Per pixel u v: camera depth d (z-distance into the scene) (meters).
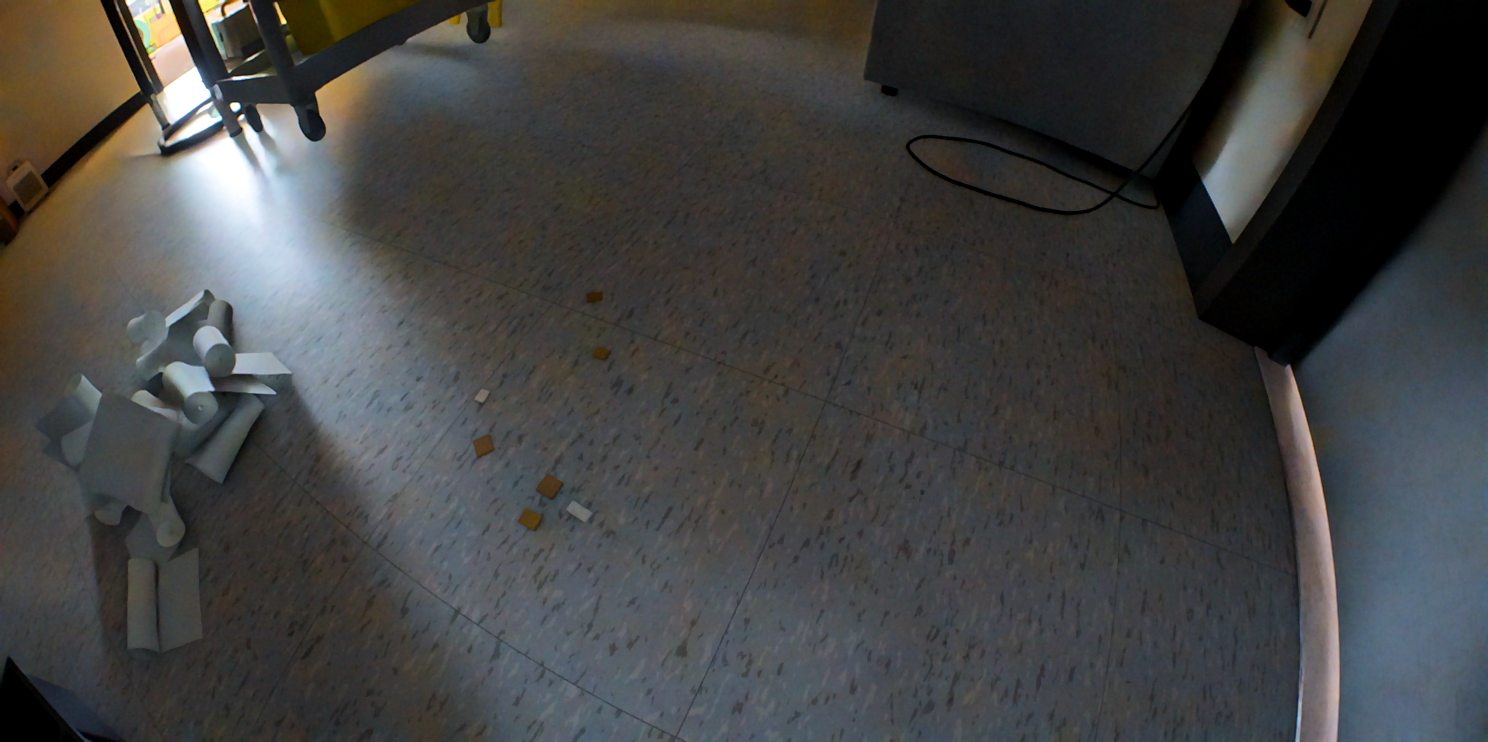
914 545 0.390
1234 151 0.529
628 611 0.356
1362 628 0.259
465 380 0.472
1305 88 0.352
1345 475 0.357
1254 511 0.396
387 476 0.407
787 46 1.034
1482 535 0.145
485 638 0.335
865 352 0.506
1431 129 0.207
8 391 0.413
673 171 0.691
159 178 0.842
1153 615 0.345
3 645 0.189
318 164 0.755
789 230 0.616
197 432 0.362
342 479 0.402
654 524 0.397
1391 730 0.167
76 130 1.180
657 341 0.506
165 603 0.299
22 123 0.837
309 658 0.305
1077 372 0.500
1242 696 0.288
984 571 0.376
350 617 0.331
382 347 0.495
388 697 0.299
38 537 0.288
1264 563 0.361
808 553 0.386
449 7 0.904
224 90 0.740
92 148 1.320
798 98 0.854
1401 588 0.226
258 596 0.327
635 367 0.487
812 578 0.375
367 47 0.775
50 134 1.027
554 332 0.511
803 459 0.435
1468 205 0.187
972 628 0.350
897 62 0.802
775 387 0.478
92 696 0.215
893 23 0.750
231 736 0.249
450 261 0.576
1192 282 0.604
